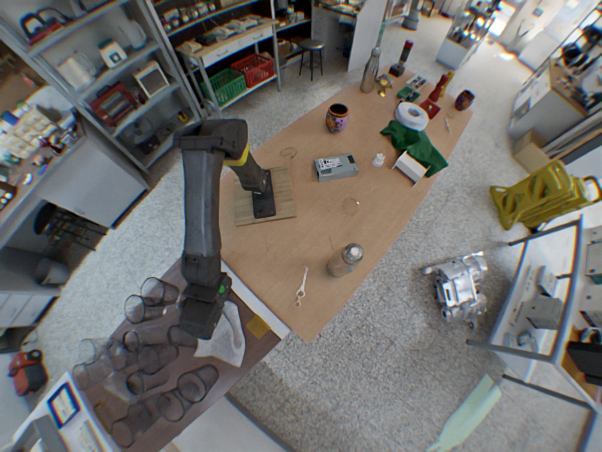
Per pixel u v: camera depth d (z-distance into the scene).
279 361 1.300
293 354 1.318
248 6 1.536
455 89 2.375
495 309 1.369
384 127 0.852
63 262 1.490
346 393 1.215
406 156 0.727
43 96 0.845
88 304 1.367
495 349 0.990
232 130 0.295
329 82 2.256
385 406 1.166
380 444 1.058
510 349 0.880
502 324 1.115
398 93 0.920
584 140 1.155
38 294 1.142
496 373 1.180
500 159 1.929
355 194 0.735
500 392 1.113
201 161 0.273
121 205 1.525
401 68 0.976
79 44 0.831
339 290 0.628
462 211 1.679
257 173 0.526
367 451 1.043
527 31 2.742
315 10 1.840
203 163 0.274
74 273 1.457
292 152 0.796
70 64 0.728
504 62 3.053
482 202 1.717
